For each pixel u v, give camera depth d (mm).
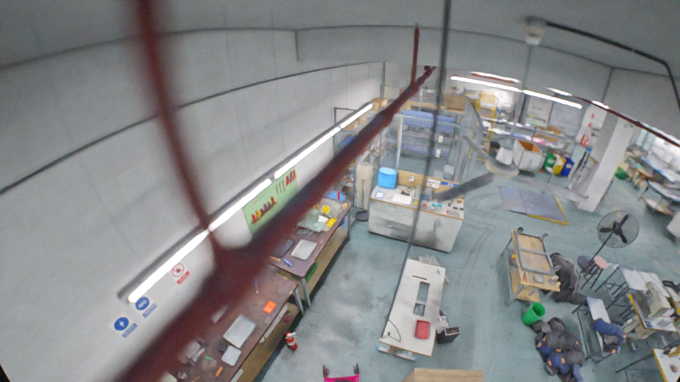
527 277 2599
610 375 1464
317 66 3322
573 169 6630
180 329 200
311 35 2583
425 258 3558
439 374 1500
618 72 1254
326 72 3617
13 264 552
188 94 1598
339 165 541
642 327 1461
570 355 1731
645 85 942
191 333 206
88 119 929
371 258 3888
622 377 1364
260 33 2115
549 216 4453
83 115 893
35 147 657
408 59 2310
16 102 518
